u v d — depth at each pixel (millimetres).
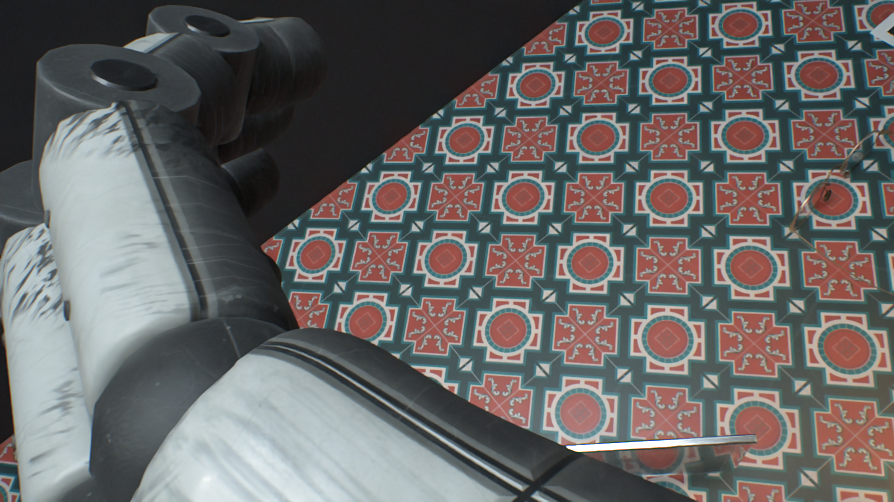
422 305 692
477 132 772
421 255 718
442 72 758
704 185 682
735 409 584
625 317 640
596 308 651
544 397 624
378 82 711
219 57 112
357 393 54
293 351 57
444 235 722
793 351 594
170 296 63
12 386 92
